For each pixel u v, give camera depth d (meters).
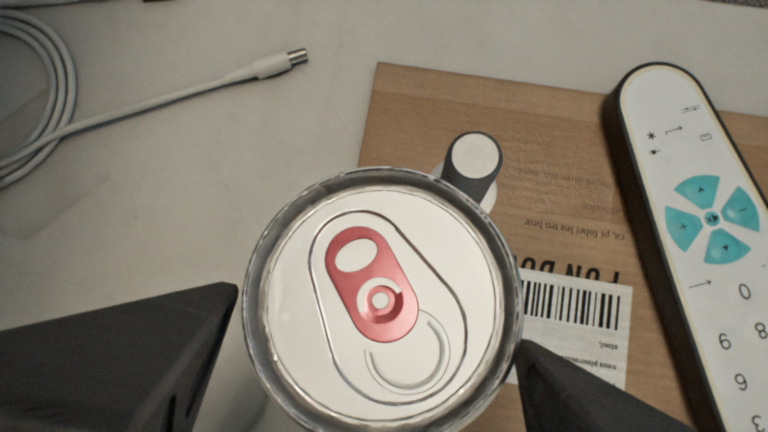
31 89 0.284
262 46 0.285
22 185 0.273
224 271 0.261
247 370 0.251
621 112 0.245
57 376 0.063
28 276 0.264
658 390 0.239
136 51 0.287
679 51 0.276
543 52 0.279
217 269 0.261
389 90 0.273
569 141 0.264
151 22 0.290
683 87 0.247
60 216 0.269
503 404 0.240
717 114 0.243
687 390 0.233
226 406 0.248
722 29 0.278
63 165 0.275
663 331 0.244
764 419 0.214
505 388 0.241
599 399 0.094
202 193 0.269
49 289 0.262
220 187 0.270
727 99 0.270
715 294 0.226
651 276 0.243
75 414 0.057
